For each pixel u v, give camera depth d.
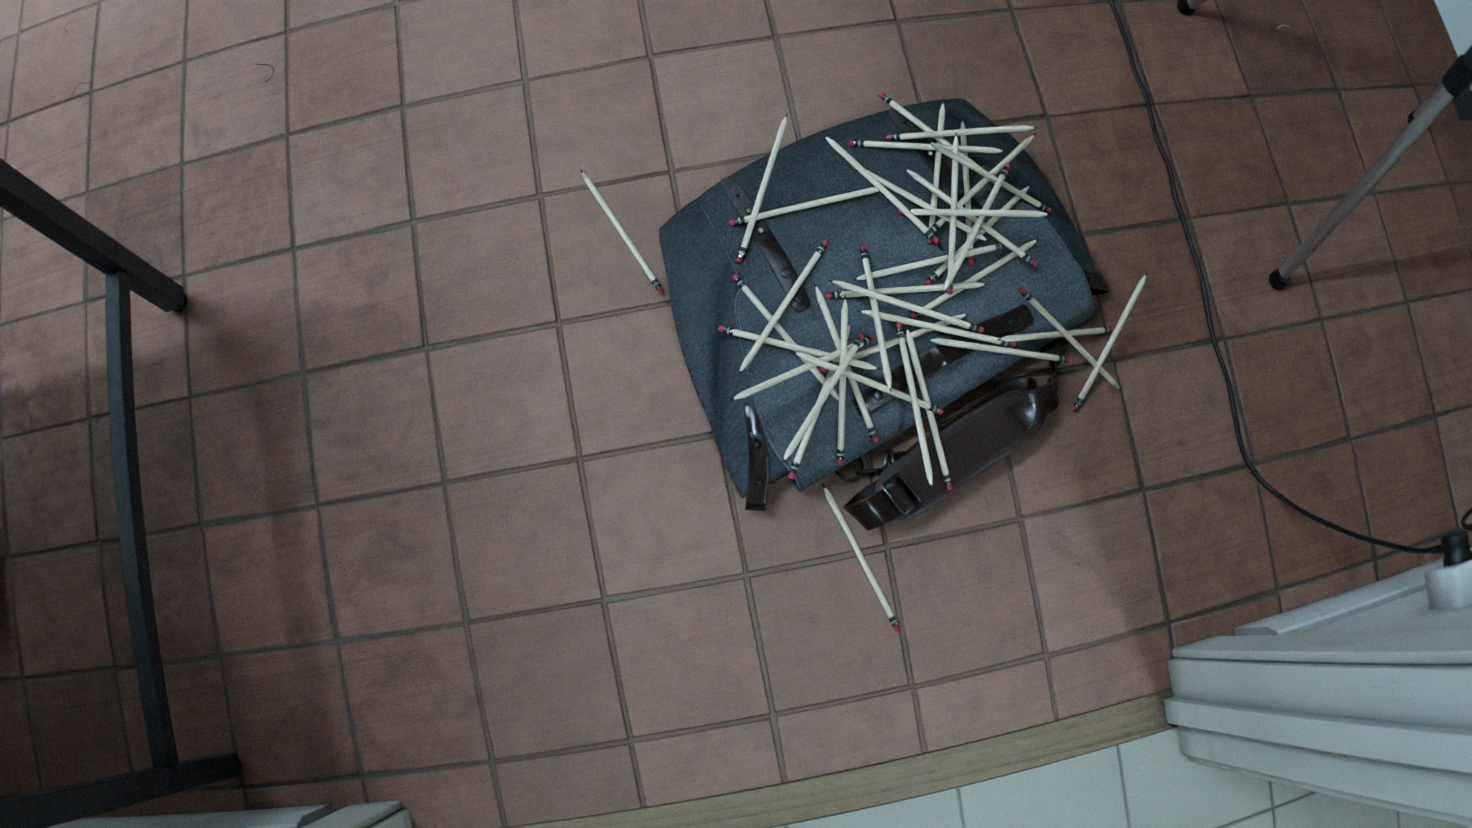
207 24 1.412
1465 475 1.294
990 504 1.289
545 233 1.351
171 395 1.307
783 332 1.259
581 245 1.346
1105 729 1.232
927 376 1.262
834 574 1.272
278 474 1.290
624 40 1.400
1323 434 1.305
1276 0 1.430
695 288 1.293
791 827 1.214
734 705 1.243
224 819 1.131
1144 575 1.271
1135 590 1.268
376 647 1.251
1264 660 1.006
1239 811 1.212
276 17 1.412
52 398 1.306
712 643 1.256
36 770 1.209
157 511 1.278
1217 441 1.302
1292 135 1.386
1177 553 1.276
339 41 1.402
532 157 1.369
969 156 1.317
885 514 1.230
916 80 1.392
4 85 1.400
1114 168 1.371
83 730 1.221
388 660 1.249
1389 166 1.070
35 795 0.766
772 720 1.242
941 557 1.275
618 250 1.345
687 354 1.291
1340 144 1.386
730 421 1.266
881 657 1.254
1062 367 1.320
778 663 1.252
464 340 1.325
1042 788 1.222
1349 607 1.146
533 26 1.404
